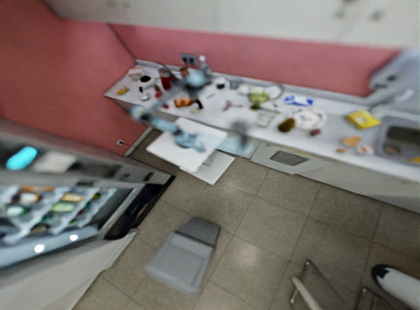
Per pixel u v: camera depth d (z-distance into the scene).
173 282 0.769
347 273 1.297
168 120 1.480
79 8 0.811
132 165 1.083
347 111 1.003
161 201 1.778
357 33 0.480
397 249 1.317
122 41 1.308
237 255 1.457
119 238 1.298
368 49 0.712
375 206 1.470
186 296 1.380
